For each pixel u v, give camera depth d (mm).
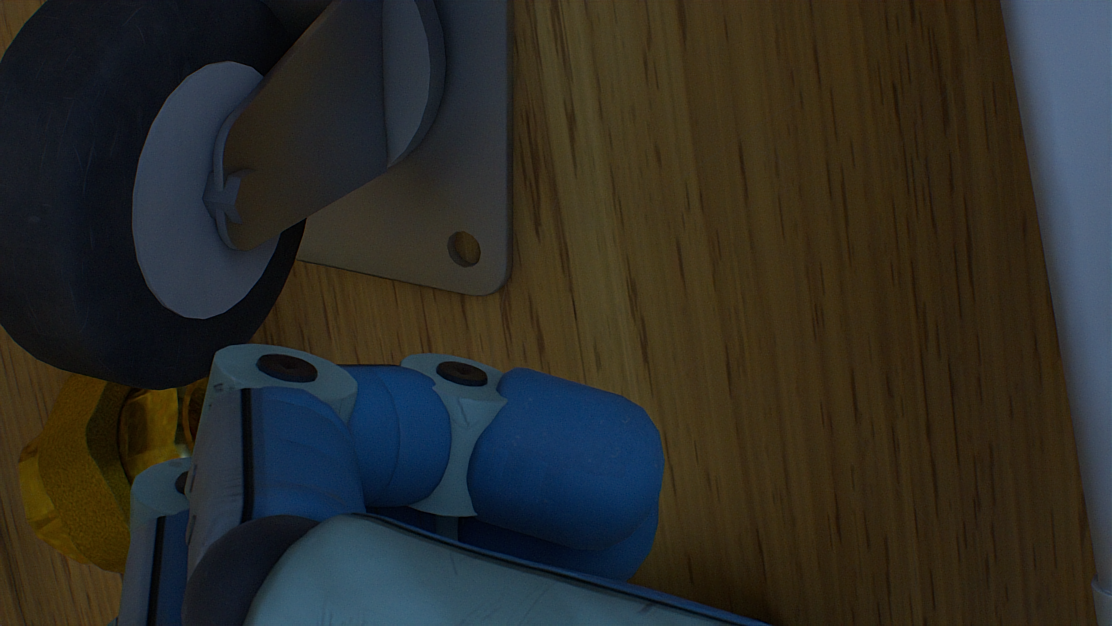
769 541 421
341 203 440
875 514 407
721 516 424
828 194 390
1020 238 375
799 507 415
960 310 385
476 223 426
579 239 419
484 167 421
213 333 383
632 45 399
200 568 134
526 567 129
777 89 388
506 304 432
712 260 406
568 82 409
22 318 361
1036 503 390
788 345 404
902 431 399
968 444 393
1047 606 396
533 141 417
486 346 438
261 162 378
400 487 168
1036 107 192
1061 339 200
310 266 453
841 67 381
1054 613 396
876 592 413
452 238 432
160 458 436
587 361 428
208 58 367
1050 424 384
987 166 374
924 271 386
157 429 438
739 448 417
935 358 391
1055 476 387
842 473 408
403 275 439
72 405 450
